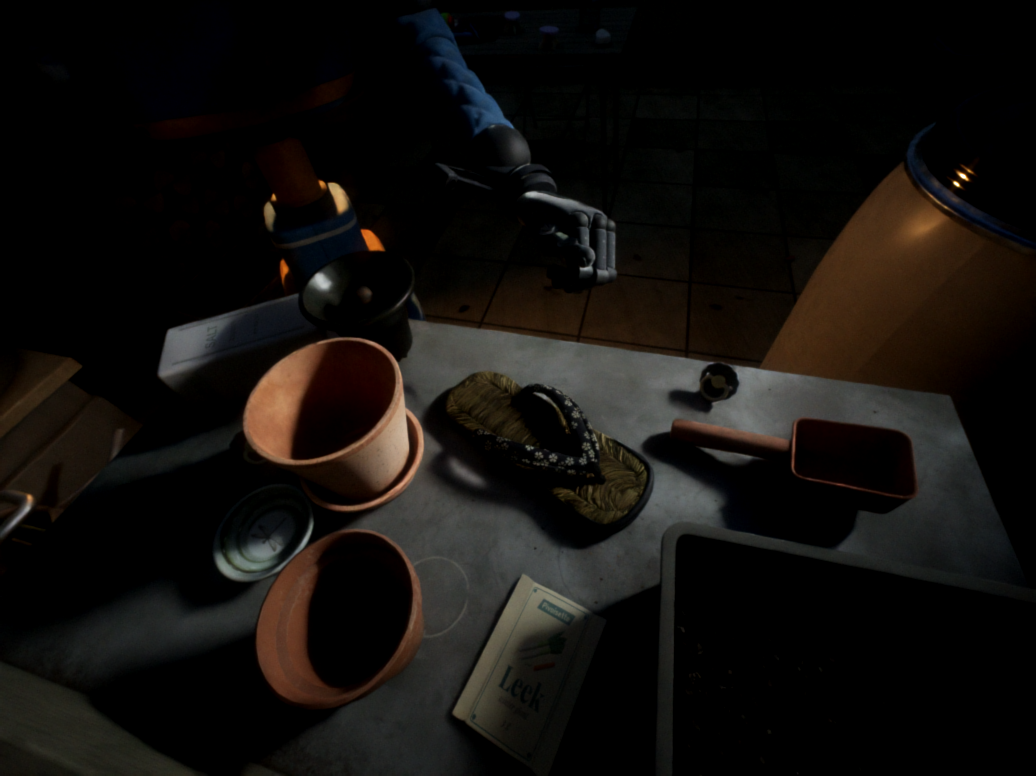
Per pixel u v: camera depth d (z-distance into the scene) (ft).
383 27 1.962
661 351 5.415
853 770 0.917
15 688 1.101
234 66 2.189
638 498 1.378
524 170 1.523
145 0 1.980
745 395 1.655
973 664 1.055
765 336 5.426
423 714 1.137
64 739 0.886
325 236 3.129
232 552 1.396
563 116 9.870
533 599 1.262
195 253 6.268
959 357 1.925
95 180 5.756
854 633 1.065
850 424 1.347
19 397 4.168
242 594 1.359
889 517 1.343
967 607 1.020
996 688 1.042
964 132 1.965
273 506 1.492
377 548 1.146
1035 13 8.604
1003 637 1.044
